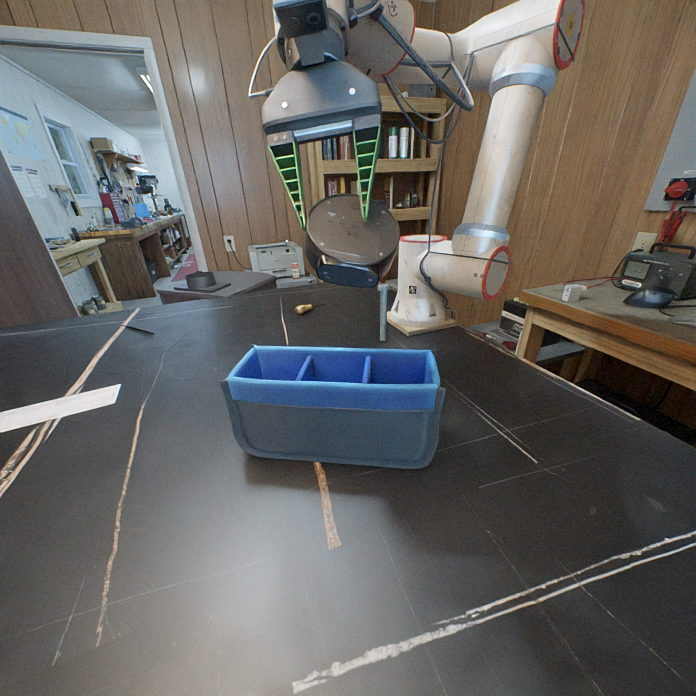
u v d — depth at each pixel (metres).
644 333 0.871
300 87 0.311
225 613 0.280
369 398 0.369
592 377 1.579
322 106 0.309
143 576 0.310
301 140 0.337
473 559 0.312
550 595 0.282
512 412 0.509
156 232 5.218
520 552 0.316
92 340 0.849
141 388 0.622
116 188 5.688
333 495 0.384
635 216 1.322
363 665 0.246
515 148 0.588
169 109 1.968
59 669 0.251
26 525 0.365
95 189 4.802
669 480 0.383
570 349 1.607
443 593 0.287
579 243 1.559
